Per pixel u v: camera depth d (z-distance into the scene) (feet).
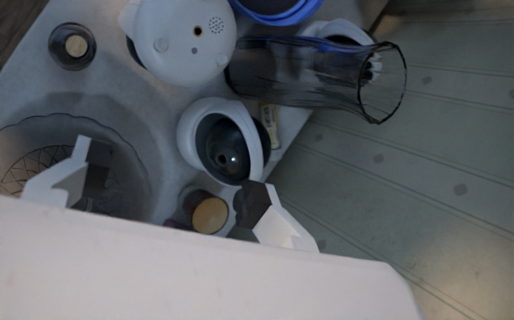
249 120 1.009
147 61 0.781
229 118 1.030
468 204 0.984
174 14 0.733
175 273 0.285
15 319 0.195
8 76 0.897
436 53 1.328
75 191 0.375
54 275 0.229
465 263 0.915
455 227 0.982
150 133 1.219
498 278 0.838
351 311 0.354
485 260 0.881
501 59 1.112
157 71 0.798
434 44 1.356
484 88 1.111
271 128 1.471
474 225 0.944
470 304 0.857
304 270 0.366
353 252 1.192
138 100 1.149
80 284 0.235
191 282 0.286
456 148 1.093
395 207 1.159
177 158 1.318
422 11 1.492
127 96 1.122
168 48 0.759
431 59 1.332
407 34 1.492
